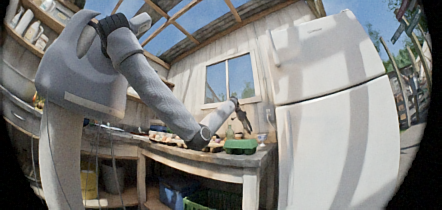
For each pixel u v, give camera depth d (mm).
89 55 390
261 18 1465
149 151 757
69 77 262
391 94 169
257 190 363
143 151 794
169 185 711
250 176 390
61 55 248
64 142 222
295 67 471
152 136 838
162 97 409
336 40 393
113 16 364
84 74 318
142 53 452
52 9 512
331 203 164
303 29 506
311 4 1060
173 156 632
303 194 248
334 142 276
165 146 684
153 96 395
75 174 231
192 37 1750
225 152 599
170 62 2147
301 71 450
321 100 364
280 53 533
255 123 1033
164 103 410
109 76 413
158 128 1282
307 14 1123
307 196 235
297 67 466
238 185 842
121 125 1177
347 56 345
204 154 535
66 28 297
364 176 135
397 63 16201
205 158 498
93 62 394
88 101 297
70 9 768
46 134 149
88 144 483
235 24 1682
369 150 170
